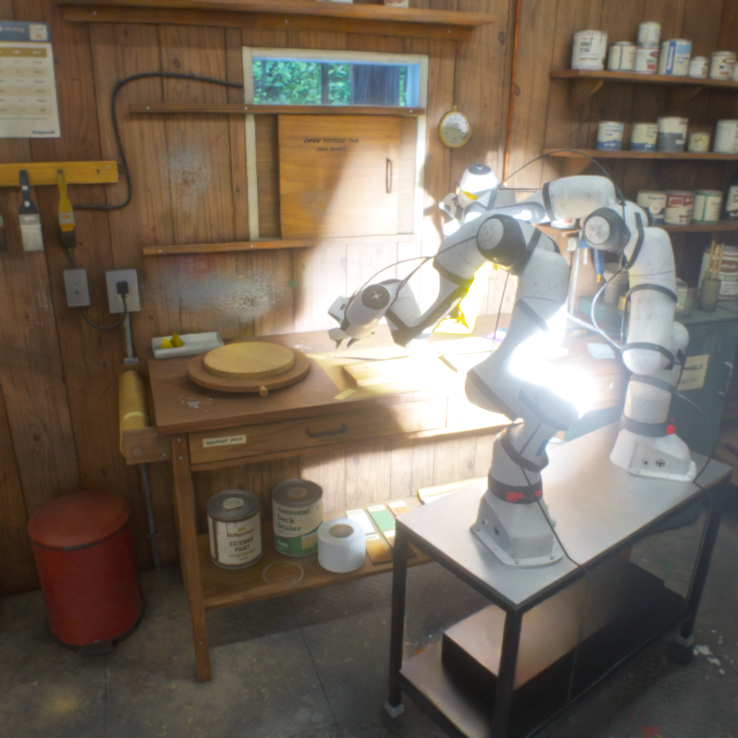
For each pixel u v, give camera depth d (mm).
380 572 2122
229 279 2137
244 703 1855
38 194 1863
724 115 2580
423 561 2169
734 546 2576
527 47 2208
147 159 1931
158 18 1797
